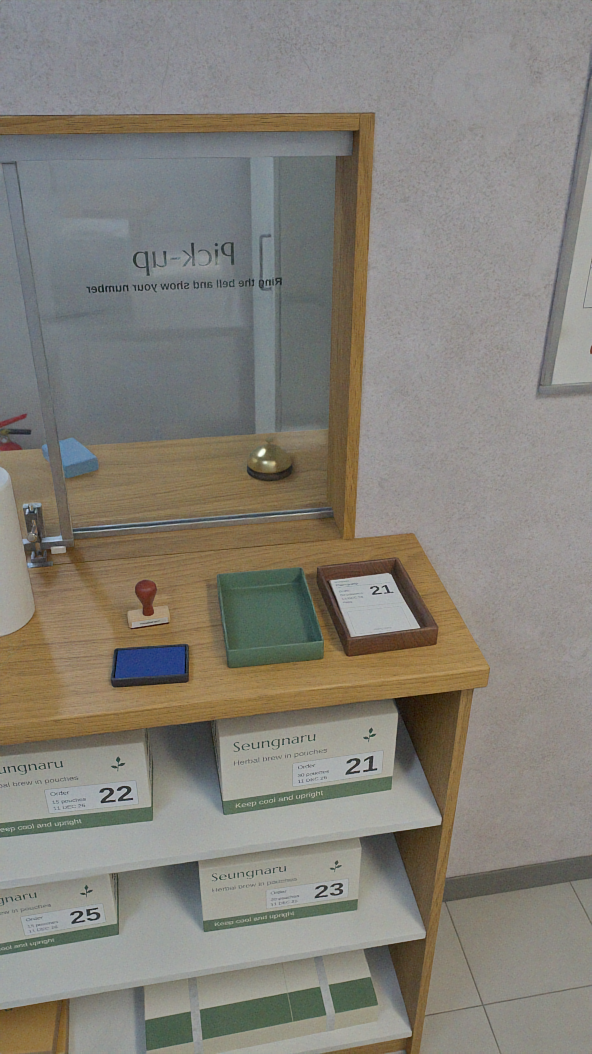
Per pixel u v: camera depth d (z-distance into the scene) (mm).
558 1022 1671
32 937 1352
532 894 1915
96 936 1382
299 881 1369
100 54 958
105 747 1159
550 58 1045
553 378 1265
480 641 1521
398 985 1630
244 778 1225
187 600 1205
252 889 1360
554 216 1148
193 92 994
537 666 1579
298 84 1010
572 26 1031
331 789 1273
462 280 1170
